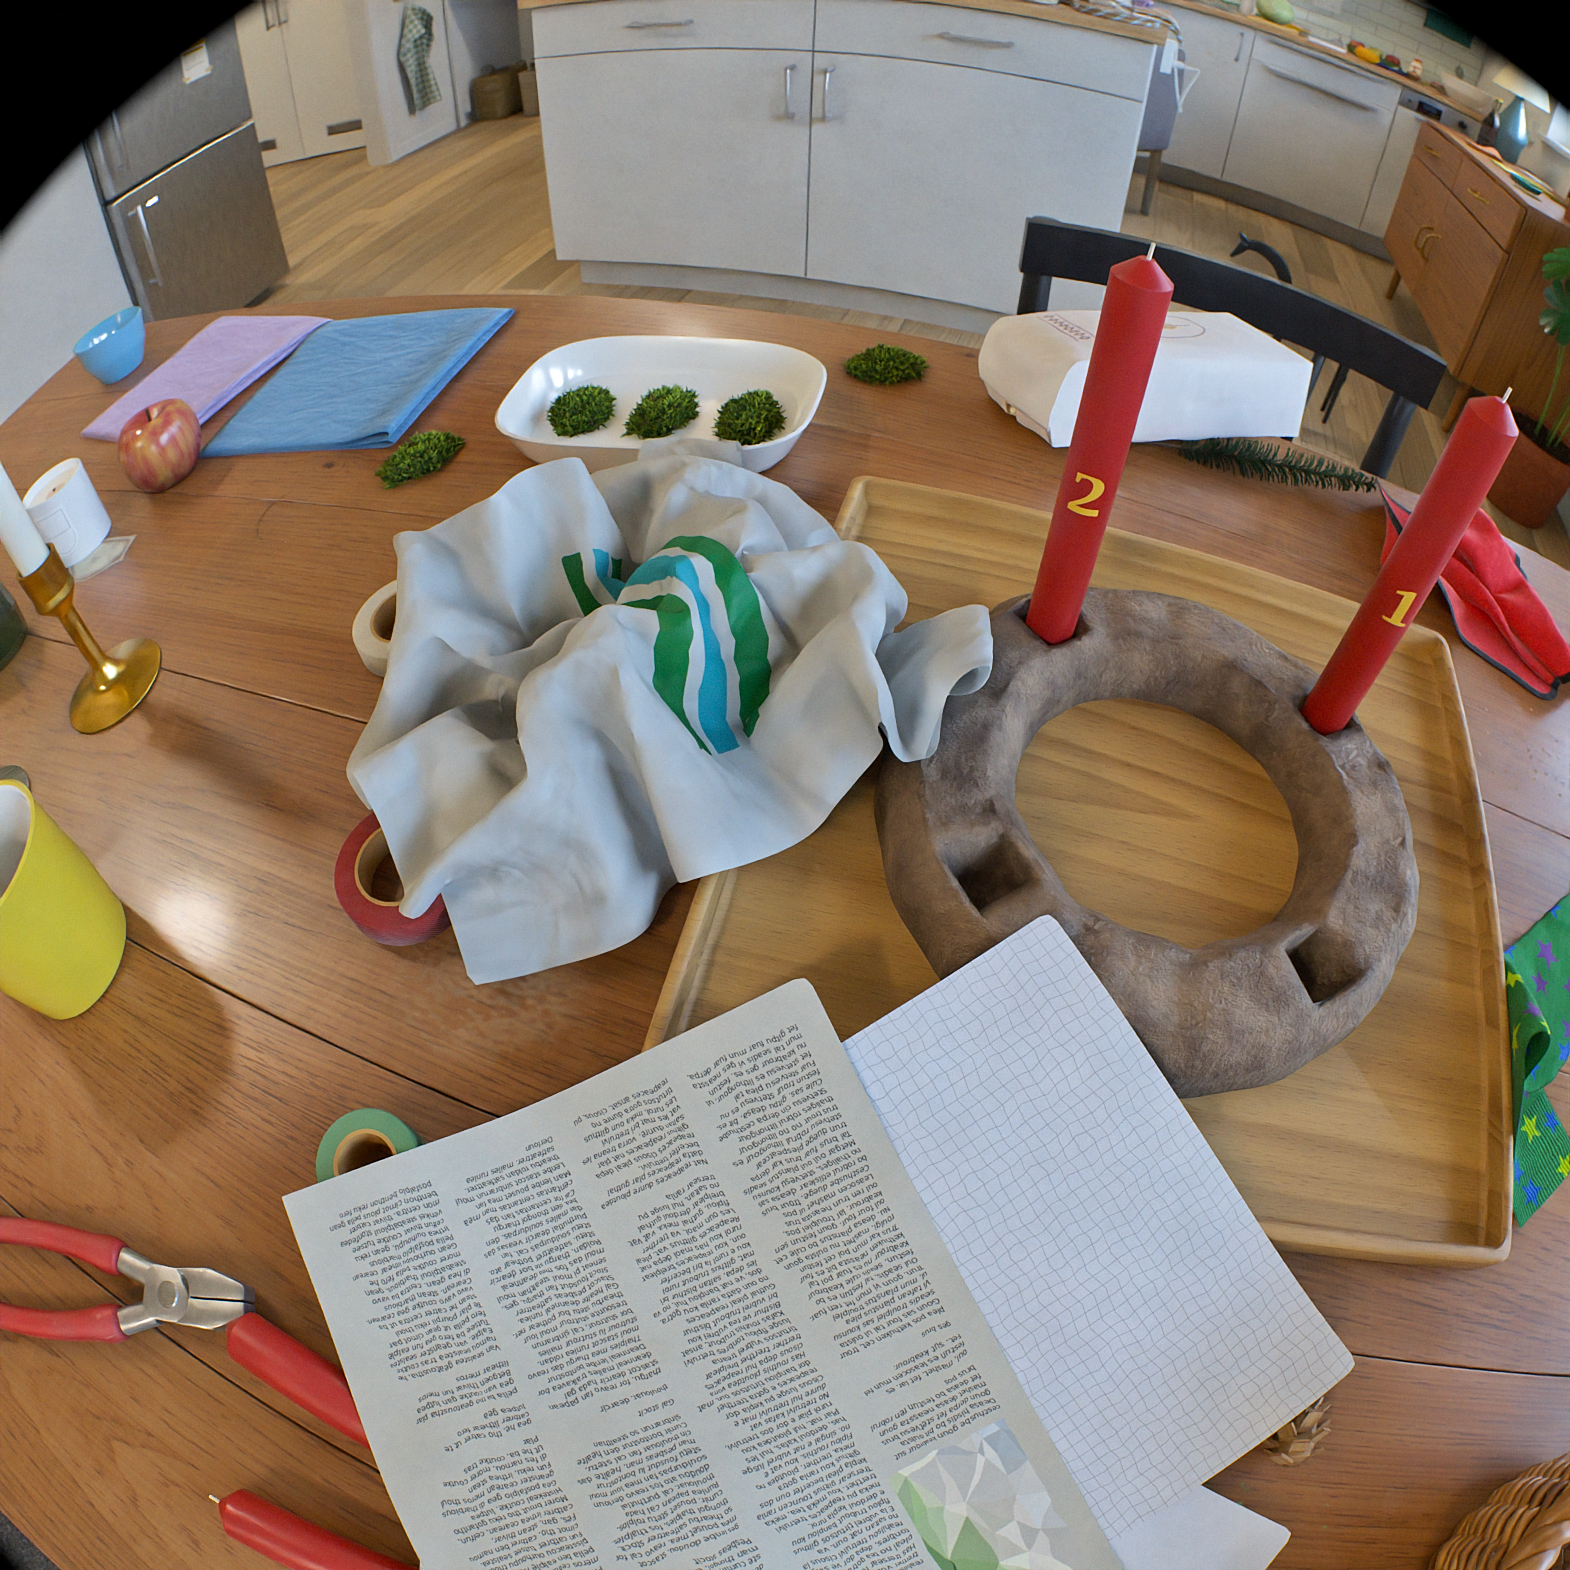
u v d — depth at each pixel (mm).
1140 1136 319
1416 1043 361
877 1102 324
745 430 525
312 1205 296
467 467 531
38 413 642
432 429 555
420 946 374
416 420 562
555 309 642
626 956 376
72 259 1423
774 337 614
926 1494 278
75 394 651
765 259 1888
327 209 2683
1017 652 412
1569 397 1578
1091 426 320
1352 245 2811
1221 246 2526
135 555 502
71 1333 263
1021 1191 315
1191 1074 333
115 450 578
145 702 436
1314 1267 322
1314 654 470
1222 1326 298
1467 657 494
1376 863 368
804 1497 271
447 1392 275
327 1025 354
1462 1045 361
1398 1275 319
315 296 2187
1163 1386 293
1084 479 341
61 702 437
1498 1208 313
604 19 1346
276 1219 313
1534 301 1518
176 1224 306
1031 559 489
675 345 562
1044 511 488
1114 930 348
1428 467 1902
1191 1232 309
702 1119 323
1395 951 357
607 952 377
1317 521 544
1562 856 424
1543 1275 314
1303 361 512
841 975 369
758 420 530
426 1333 287
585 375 571
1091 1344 302
